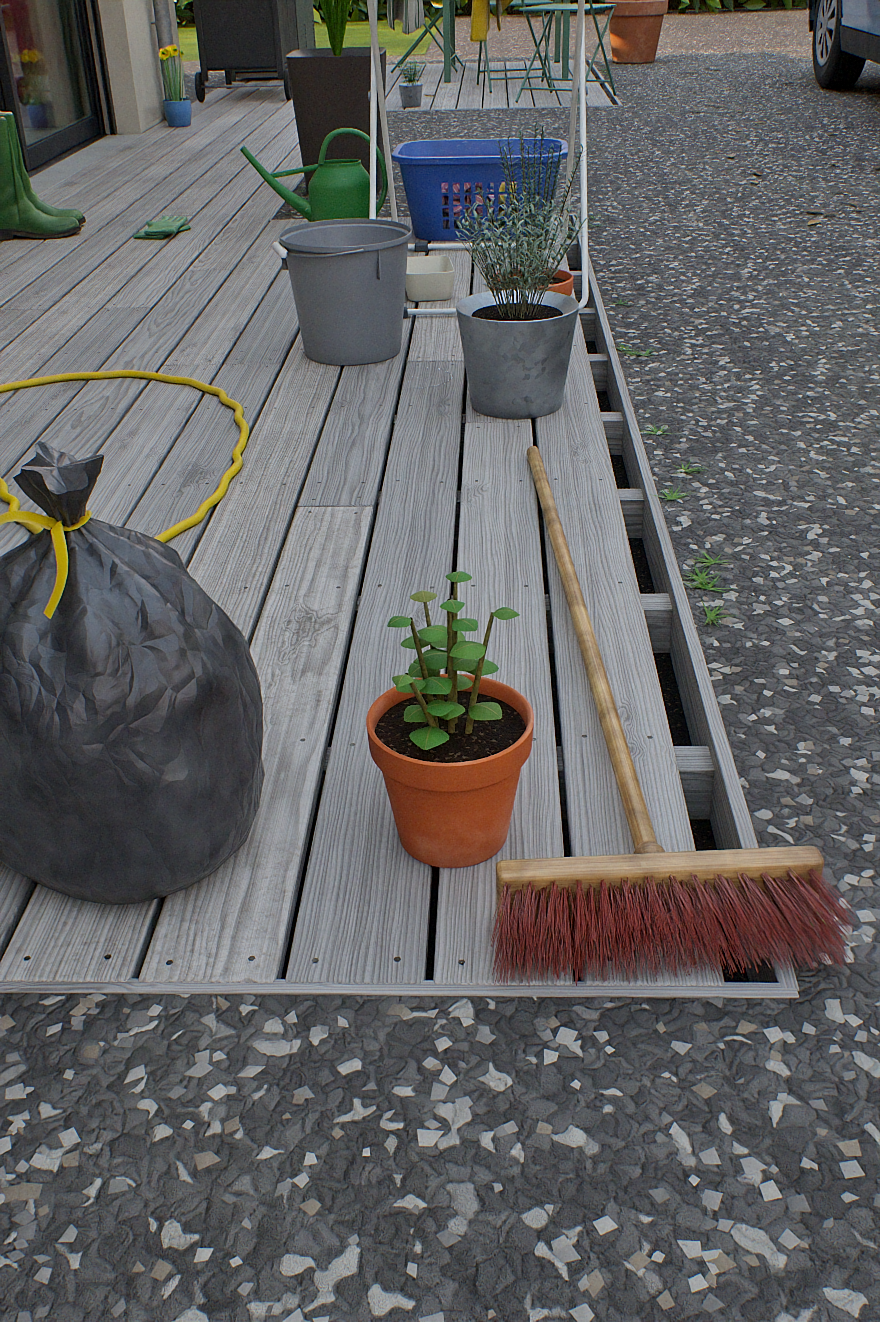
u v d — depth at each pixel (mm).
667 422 2415
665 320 3026
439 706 1197
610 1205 948
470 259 3611
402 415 2475
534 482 2162
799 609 1752
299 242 2804
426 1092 1044
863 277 3332
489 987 1142
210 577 1877
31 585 1141
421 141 3943
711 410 2464
